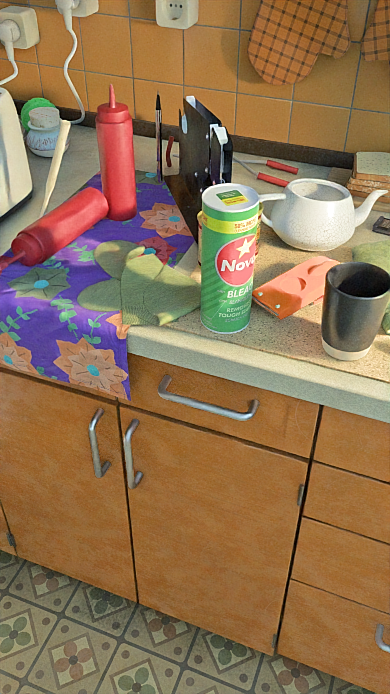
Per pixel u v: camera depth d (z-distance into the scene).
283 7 1.039
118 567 1.290
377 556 0.955
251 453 0.918
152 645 1.395
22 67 1.336
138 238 1.005
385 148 1.160
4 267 0.940
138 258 0.924
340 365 0.776
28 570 1.529
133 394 0.936
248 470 0.944
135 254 0.944
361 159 1.092
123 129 0.950
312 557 1.019
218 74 1.191
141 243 0.994
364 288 0.774
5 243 0.993
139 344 0.834
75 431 1.051
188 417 0.921
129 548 1.225
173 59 1.206
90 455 1.078
